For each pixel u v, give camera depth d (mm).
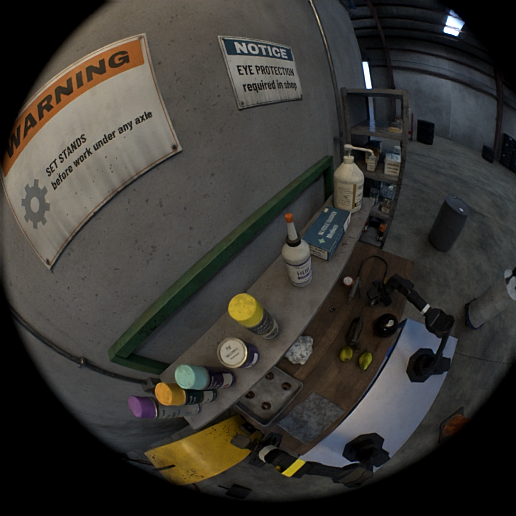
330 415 318
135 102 174
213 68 260
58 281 103
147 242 299
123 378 200
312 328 701
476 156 3241
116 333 232
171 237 346
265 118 447
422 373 286
